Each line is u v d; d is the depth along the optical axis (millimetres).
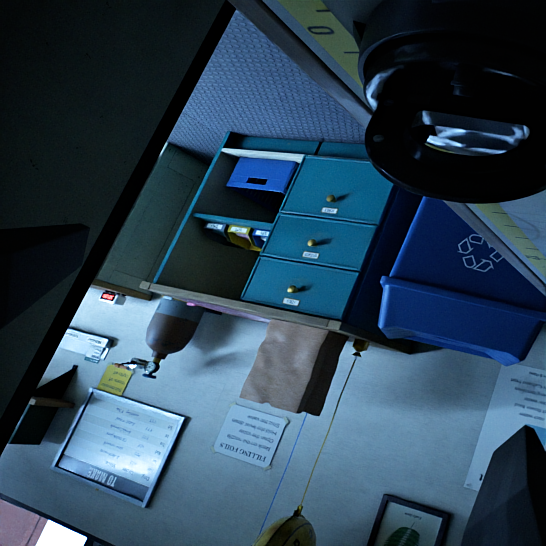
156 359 3047
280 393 2363
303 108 2464
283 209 2604
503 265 2045
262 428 2861
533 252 463
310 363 2374
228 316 3191
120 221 1401
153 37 1400
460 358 2683
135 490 2951
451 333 1989
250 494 2755
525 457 92
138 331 3353
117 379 3262
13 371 1250
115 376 3275
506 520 85
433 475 2521
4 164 1174
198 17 1495
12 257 85
